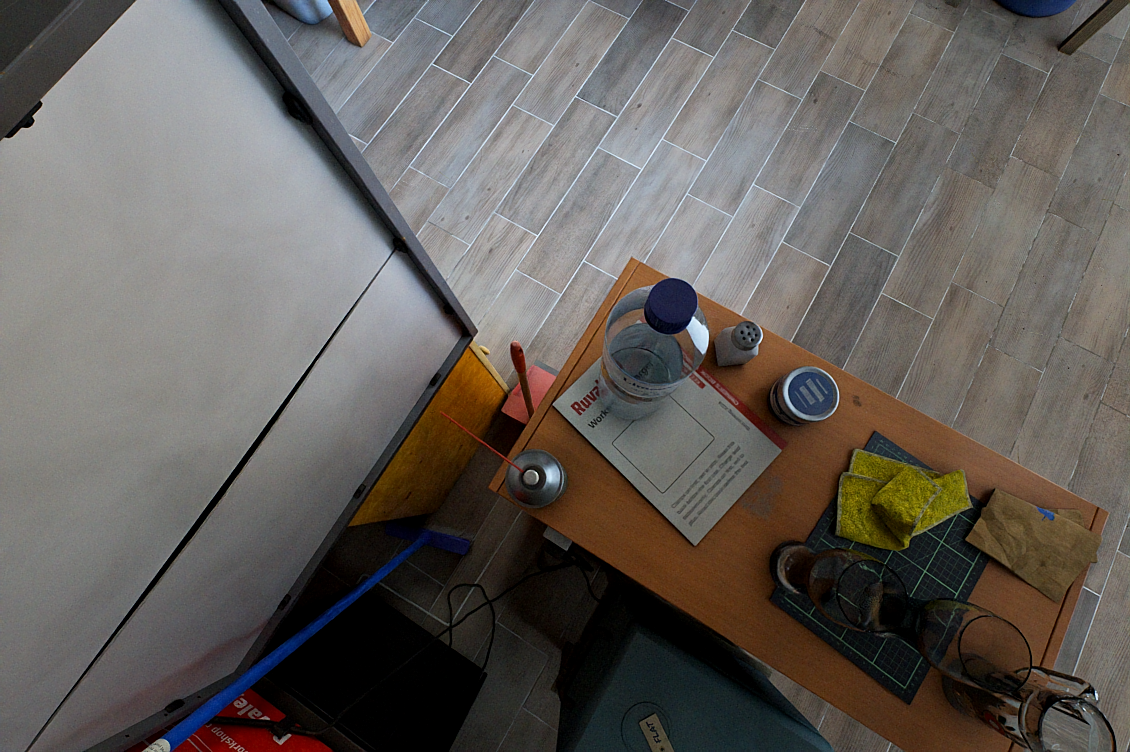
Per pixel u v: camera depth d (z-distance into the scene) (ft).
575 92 6.627
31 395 1.163
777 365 2.586
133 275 1.228
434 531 5.147
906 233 6.087
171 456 1.635
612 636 3.398
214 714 2.289
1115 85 6.501
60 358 1.177
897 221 6.125
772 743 2.926
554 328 5.896
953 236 6.067
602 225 6.184
